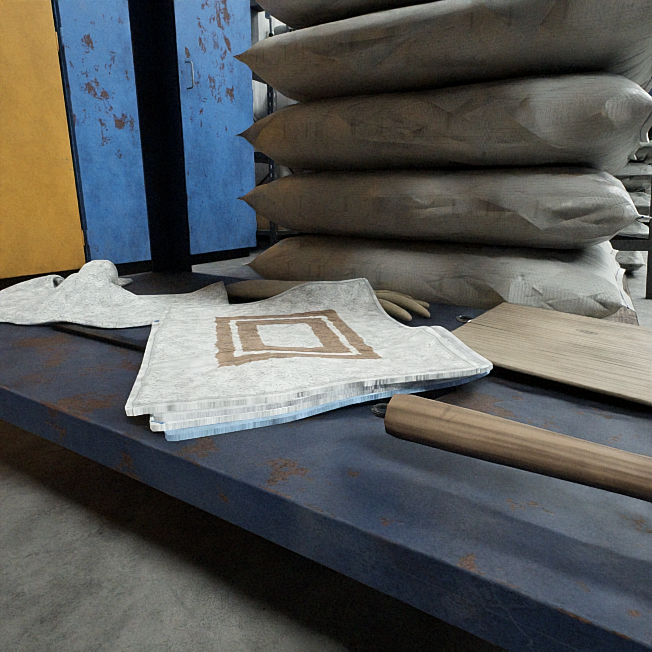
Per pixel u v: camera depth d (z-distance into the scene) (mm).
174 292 679
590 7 635
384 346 393
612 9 623
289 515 223
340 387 303
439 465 251
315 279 959
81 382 352
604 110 647
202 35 2215
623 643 157
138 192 2035
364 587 443
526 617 173
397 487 231
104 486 589
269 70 911
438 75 793
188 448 263
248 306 529
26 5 1565
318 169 1008
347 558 211
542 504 220
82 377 362
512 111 704
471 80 789
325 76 862
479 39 713
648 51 710
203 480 250
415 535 199
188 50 2157
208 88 2293
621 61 689
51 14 1634
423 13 746
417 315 570
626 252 2300
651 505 222
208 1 2217
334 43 822
